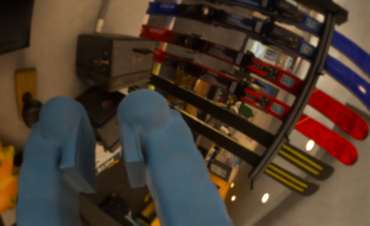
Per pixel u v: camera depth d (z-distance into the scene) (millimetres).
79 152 59
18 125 103
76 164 53
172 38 721
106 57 118
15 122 98
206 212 54
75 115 65
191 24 1810
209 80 732
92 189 71
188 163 68
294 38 488
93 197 1597
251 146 6600
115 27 176
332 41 402
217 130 834
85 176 61
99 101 170
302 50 495
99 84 137
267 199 2624
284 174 657
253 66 570
